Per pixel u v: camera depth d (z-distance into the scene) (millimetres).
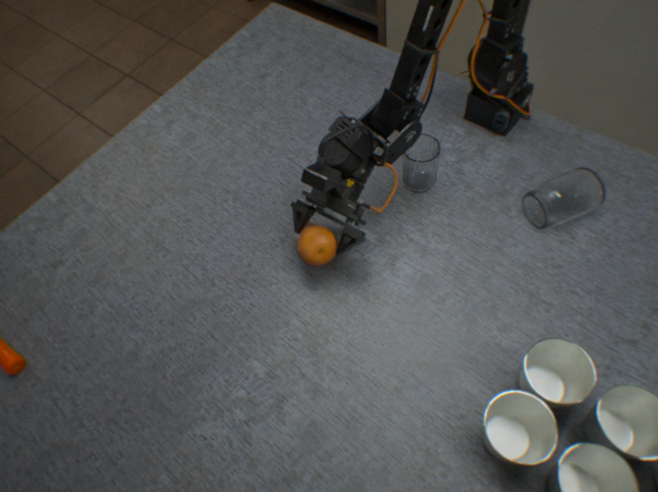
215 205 976
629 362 729
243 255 908
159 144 1081
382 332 800
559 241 842
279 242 913
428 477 686
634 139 1693
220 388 788
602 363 733
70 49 2755
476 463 687
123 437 768
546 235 851
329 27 1210
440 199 916
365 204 801
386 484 688
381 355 781
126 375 819
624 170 897
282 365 794
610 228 842
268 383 782
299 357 797
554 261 825
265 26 1244
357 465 705
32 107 2543
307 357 795
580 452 632
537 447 655
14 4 3068
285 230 925
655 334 744
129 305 886
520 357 753
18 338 881
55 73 2662
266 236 923
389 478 692
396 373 764
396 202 925
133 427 774
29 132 2448
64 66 2683
